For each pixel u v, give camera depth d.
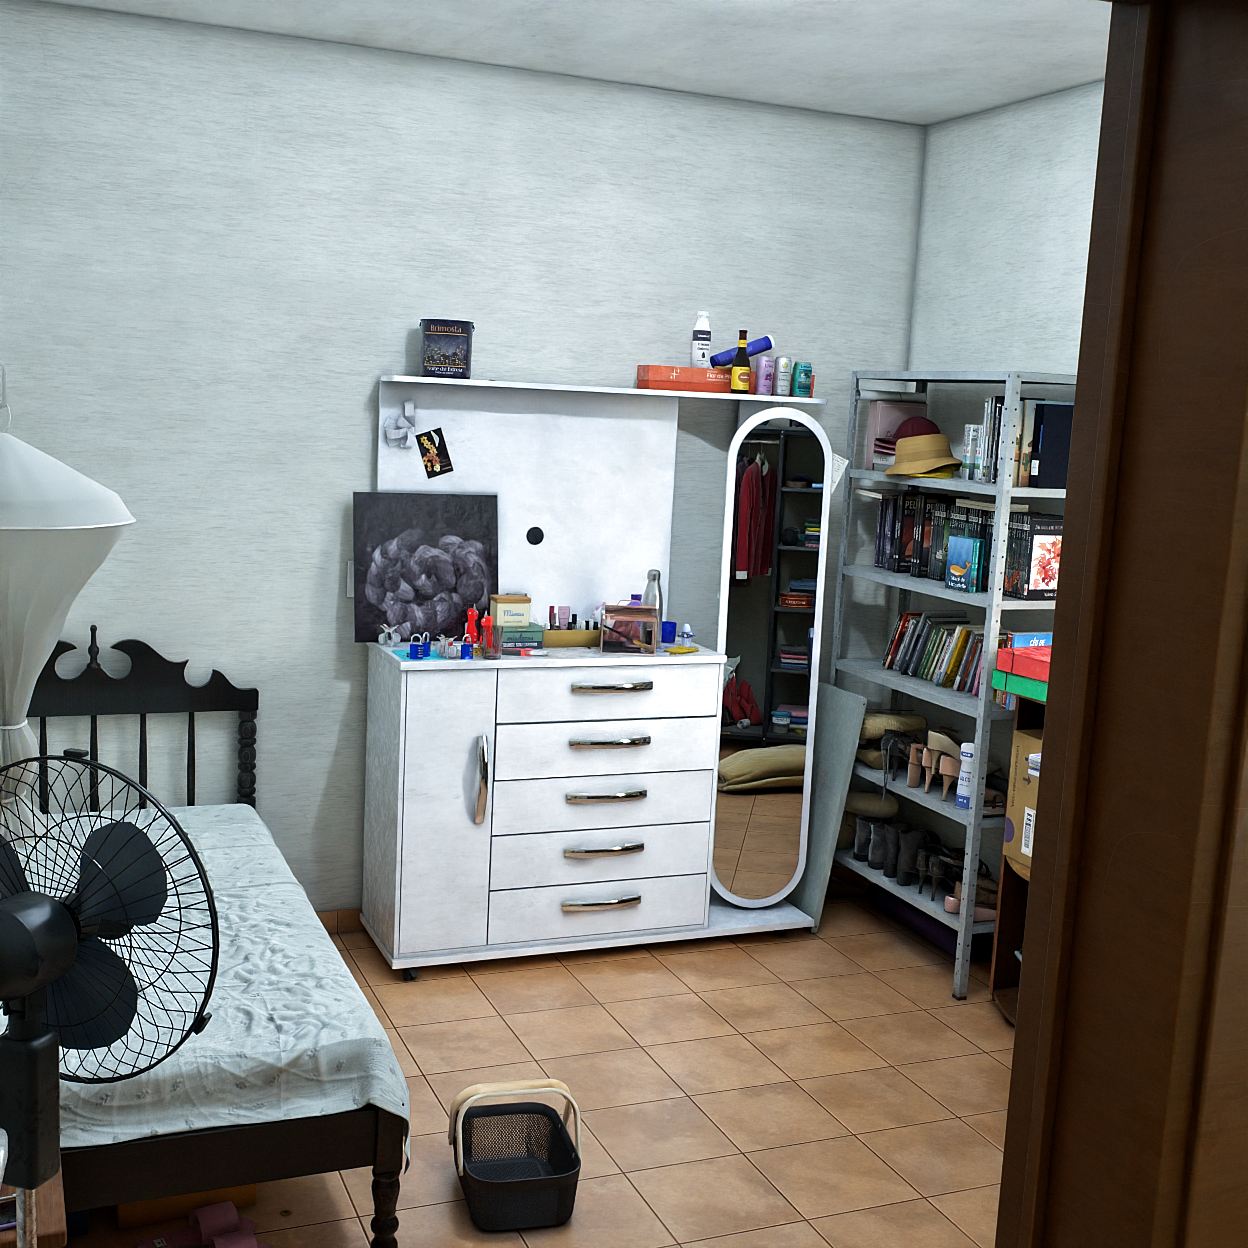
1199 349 0.921
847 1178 3.622
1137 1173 0.979
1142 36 0.946
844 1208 3.484
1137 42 0.951
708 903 5.071
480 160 4.857
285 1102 3.033
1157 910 0.960
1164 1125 0.956
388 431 4.787
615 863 4.908
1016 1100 1.095
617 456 5.147
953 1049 4.393
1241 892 0.938
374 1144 3.091
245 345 4.664
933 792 5.001
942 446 4.987
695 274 5.209
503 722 4.678
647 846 4.944
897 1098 4.060
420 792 4.609
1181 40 0.932
